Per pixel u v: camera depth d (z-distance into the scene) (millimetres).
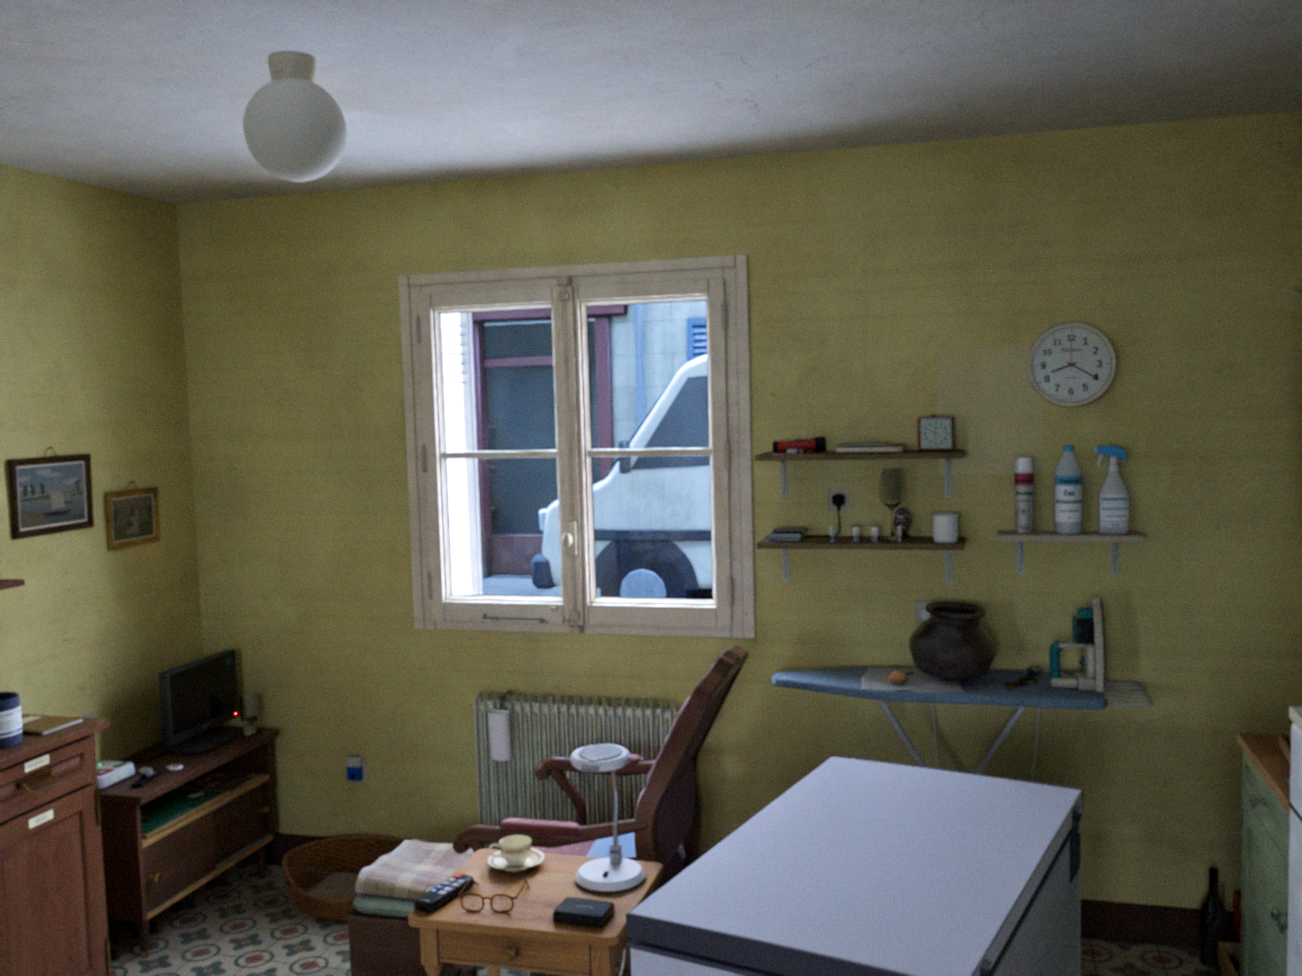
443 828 4370
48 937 3244
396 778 4405
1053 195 3620
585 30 2485
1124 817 3721
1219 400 3545
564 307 4018
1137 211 3560
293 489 4416
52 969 3257
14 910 3130
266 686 4521
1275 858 2664
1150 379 3591
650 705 4112
